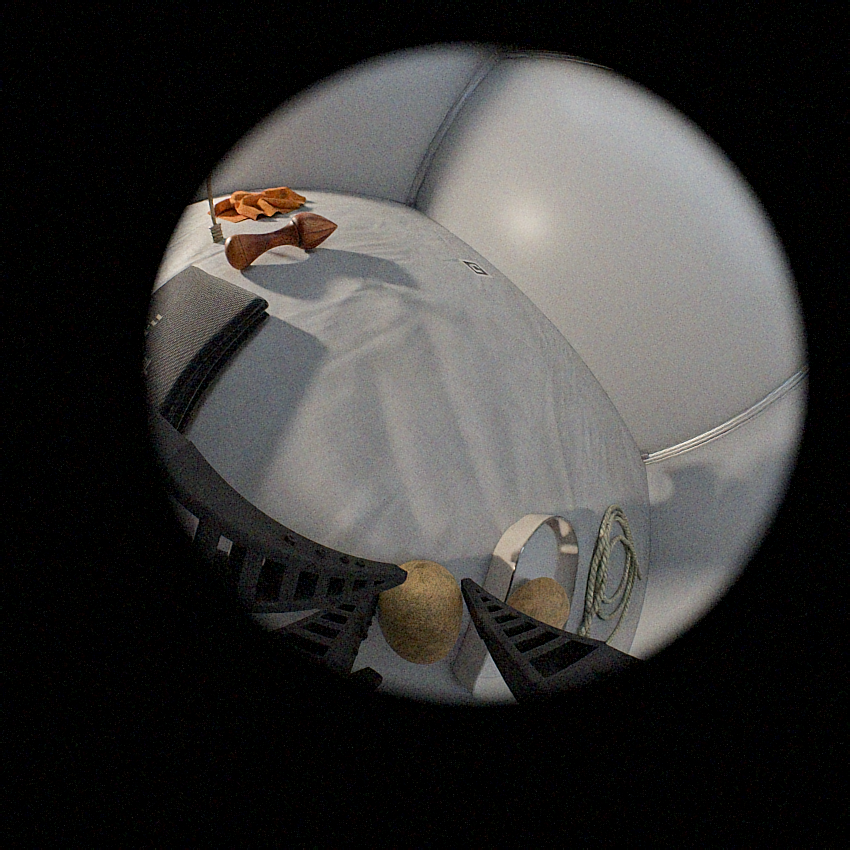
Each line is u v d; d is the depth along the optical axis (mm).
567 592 60
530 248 405
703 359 213
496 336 230
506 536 87
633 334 330
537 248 393
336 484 63
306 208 163
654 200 151
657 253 213
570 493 145
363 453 80
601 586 73
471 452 118
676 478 246
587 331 410
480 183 371
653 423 354
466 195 419
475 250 510
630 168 138
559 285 407
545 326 401
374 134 194
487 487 108
